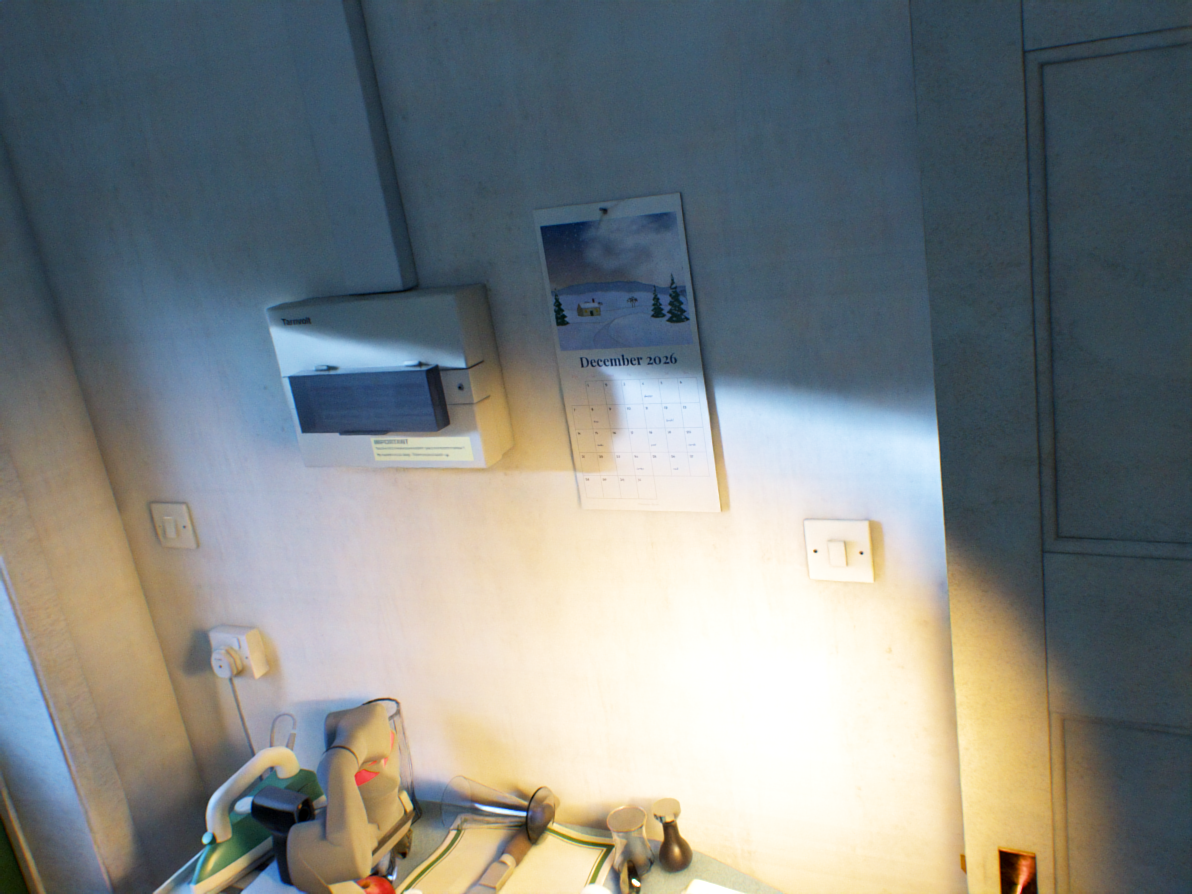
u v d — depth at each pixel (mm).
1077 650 1172
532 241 1464
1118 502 1112
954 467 1168
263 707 2035
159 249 1758
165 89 1643
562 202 1426
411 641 1813
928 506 1353
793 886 1644
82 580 1955
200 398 1832
